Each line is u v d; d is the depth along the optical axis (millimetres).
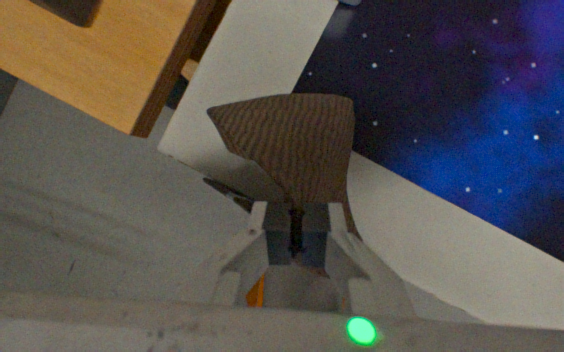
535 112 164
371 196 169
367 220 169
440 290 171
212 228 1081
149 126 187
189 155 169
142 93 167
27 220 1086
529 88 164
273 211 87
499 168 166
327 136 132
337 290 1086
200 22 182
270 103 145
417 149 166
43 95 1065
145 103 169
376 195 169
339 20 163
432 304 1085
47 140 1072
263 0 165
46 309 50
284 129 129
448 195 167
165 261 1088
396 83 164
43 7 153
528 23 162
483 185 166
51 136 1072
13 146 1075
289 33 165
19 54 167
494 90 164
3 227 1088
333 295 1087
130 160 1073
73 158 1074
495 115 165
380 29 163
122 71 167
